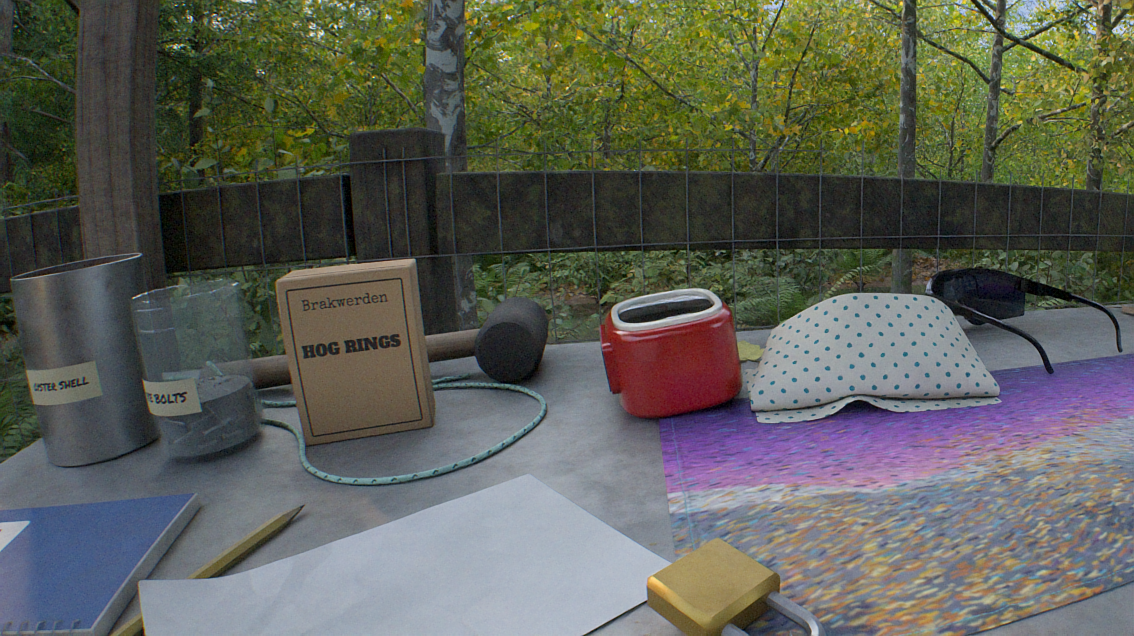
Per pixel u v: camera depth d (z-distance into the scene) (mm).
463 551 246
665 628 220
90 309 227
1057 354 617
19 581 113
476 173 585
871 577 262
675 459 360
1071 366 574
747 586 223
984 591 255
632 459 358
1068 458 385
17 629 93
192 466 263
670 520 296
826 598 245
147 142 379
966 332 691
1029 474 364
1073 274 3802
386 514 264
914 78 3979
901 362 457
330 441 327
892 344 461
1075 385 522
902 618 236
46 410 202
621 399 423
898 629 229
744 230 722
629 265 4713
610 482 328
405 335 353
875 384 447
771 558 270
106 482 217
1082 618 239
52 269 232
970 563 275
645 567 255
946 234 831
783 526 297
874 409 457
